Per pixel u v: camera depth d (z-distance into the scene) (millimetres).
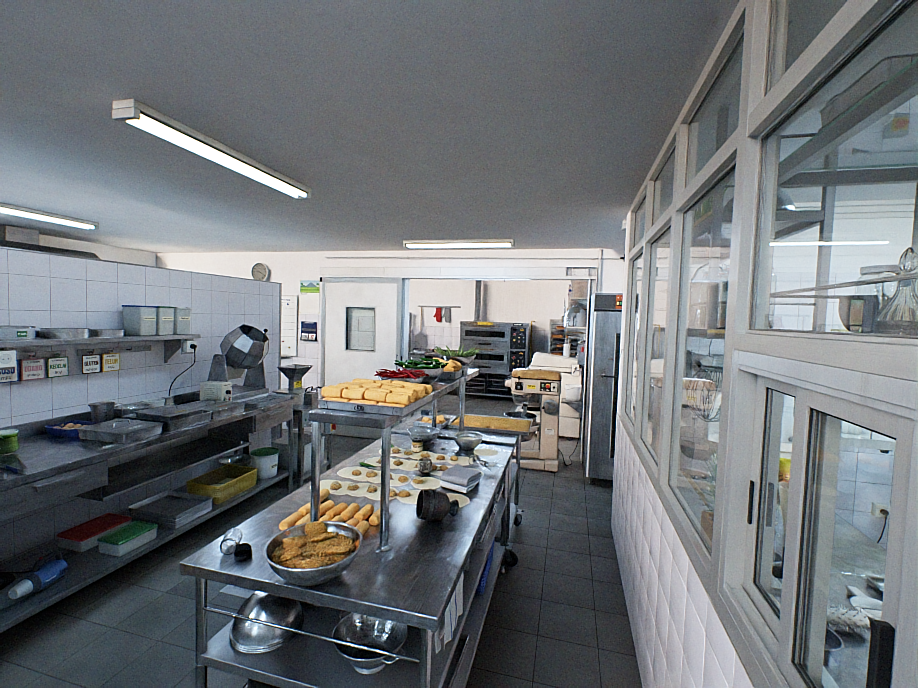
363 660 1315
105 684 1885
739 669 934
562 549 3114
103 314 2887
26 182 2960
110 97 1720
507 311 9240
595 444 4244
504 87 1556
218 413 3042
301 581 1240
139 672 1952
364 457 2494
